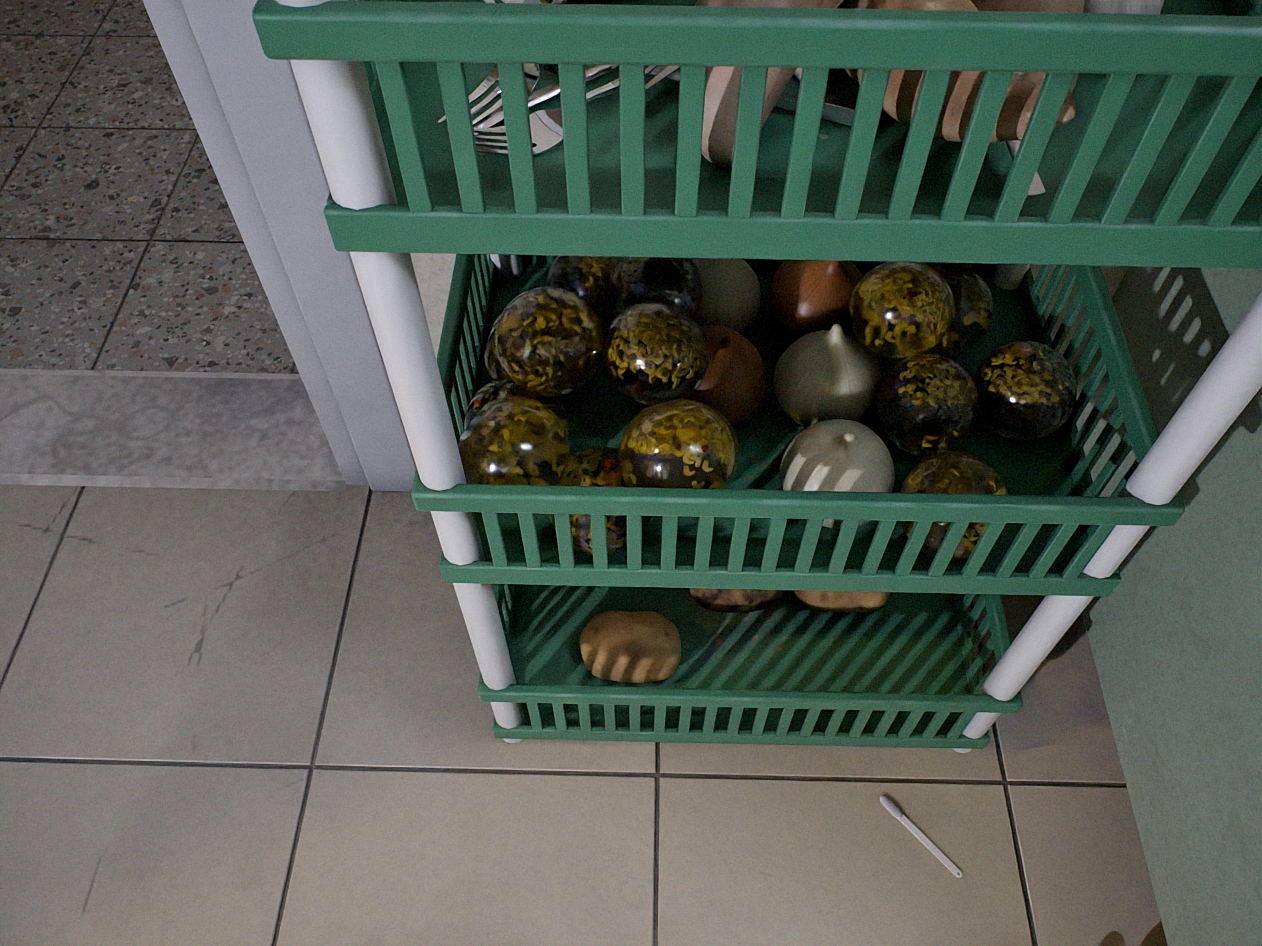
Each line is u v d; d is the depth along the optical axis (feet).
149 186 4.671
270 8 1.056
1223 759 2.243
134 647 3.312
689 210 1.269
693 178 1.228
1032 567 2.008
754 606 2.978
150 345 4.092
